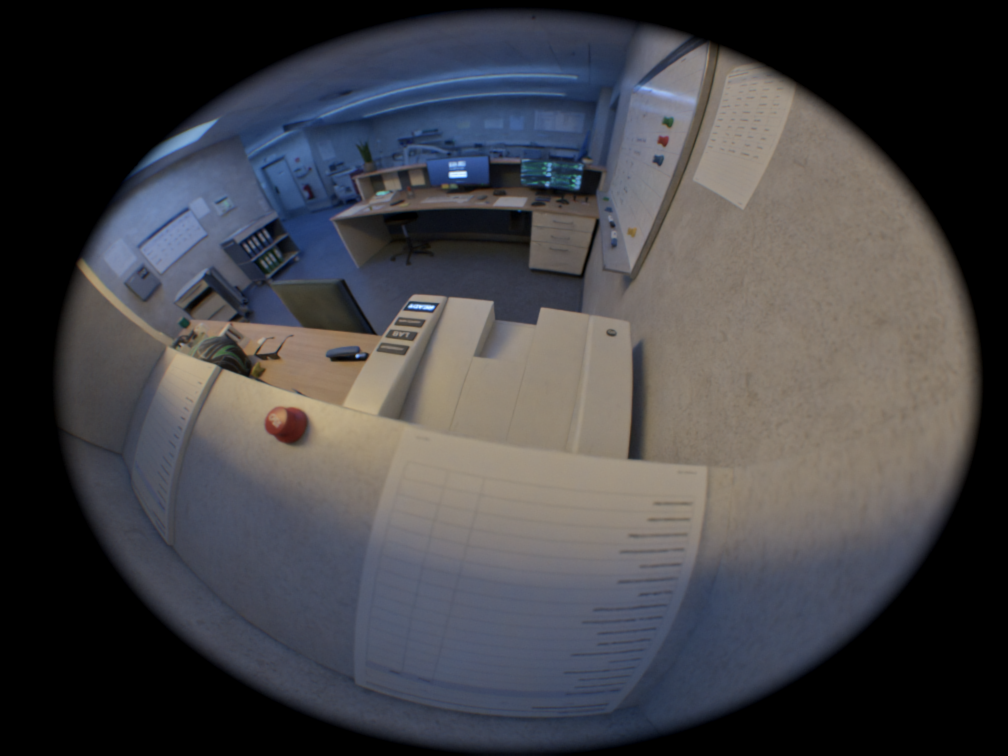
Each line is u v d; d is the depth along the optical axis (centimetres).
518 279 206.7
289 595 8.7
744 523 11.5
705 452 22.1
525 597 10.4
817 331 10.6
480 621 9.3
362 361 74.3
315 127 169.1
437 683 5.2
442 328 45.4
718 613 7.6
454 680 5.6
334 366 73.3
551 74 86.2
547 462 15.1
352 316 79.1
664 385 35.9
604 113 165.1
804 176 6.1
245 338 77.7
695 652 5.6
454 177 153.7
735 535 11.6
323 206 375.6
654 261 46.2
